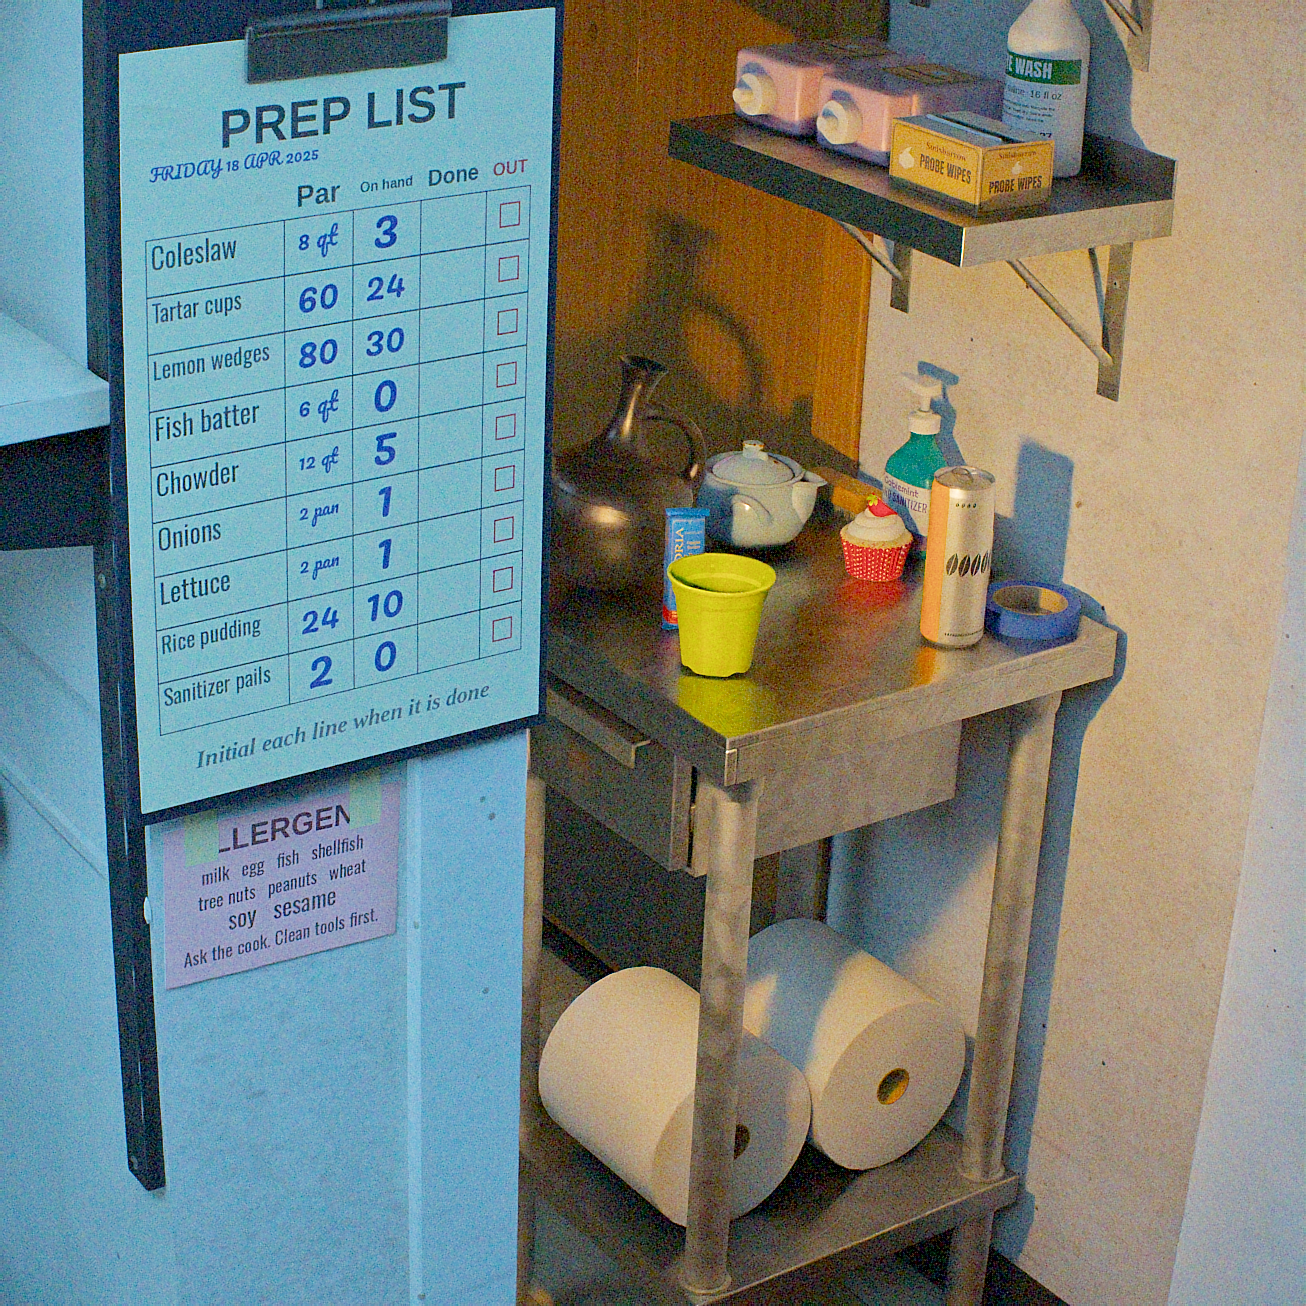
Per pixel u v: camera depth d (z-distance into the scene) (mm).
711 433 3169
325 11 1152
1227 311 2361
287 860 1333
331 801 1336
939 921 2883
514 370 1285
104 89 1114
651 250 3192
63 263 1234
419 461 1272
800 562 2656
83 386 1177
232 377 1198
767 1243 2665
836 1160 2750
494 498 1304
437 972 1402
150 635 1219
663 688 2380
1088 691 2617
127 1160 1409
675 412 2534
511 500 1311
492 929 1413
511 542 1319
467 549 1306
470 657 1329
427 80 1201
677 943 3453
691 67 3053
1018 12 2496
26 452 1188
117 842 1290
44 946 1444
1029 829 2611
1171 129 2368
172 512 1204
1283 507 2355
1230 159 2317
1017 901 2642
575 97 3256
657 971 2777
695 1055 2628
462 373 1268
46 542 1210
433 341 1253
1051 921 2731
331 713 1292
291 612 1259
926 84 2438
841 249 2768
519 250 1263
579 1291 2983
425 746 1334
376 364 1239
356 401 1240
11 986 1506
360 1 1169
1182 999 2591
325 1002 1381
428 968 1397
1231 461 2396
